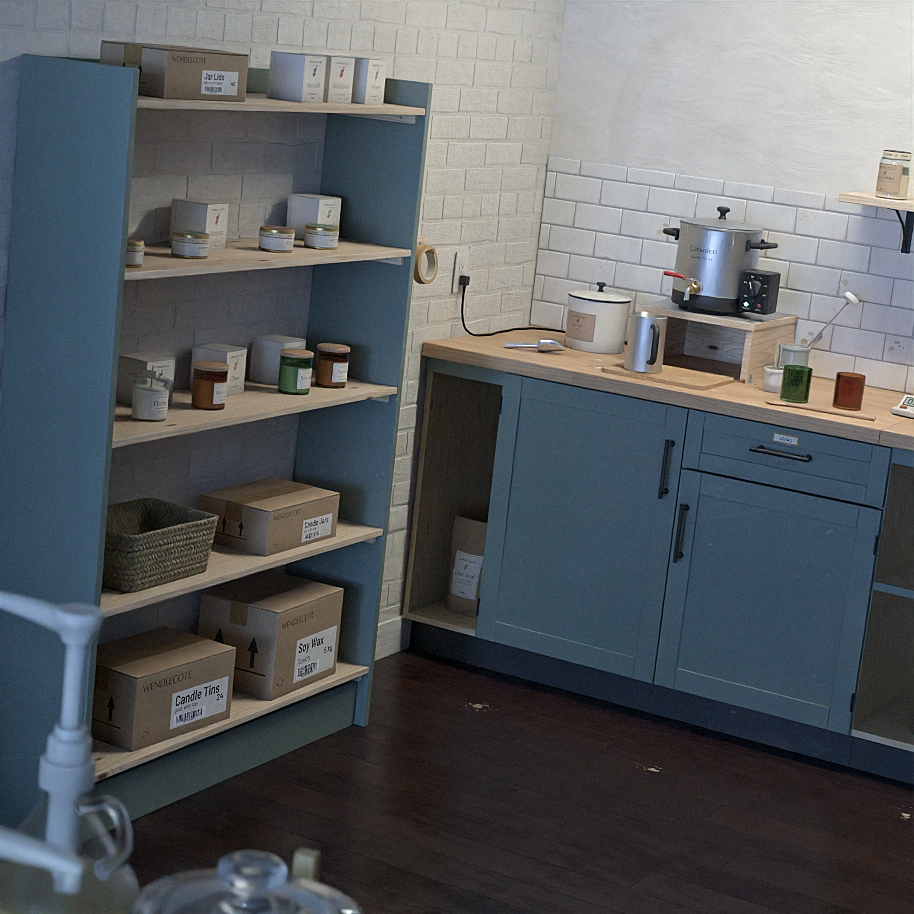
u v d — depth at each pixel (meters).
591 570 5.782
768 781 5.382
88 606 1.684
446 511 6.190
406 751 5.316
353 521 5.397
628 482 5.695
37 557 4.434
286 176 5.194
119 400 4.713
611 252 6.301
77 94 4.232
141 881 4.384
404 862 4.625
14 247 4.360
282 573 5.524
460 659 6.097
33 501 4.420
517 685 5.938
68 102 4.245
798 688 5.529
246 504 4.987
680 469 5.611
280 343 5.109
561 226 6.373
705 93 6.104
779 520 5.497
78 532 4.371
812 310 6.018
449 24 5.725
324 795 4.964
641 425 5.655
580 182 6.322
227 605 5.104
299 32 5.125
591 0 6.241
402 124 5.183
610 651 5.778
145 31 4.621
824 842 5.008
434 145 5.779
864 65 5.867
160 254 4.609
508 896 4.505
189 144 4.833
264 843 4.647
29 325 4.366
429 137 5.751
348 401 5.094
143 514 4.850
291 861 4.566
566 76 6.311
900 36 5.808
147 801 4.732
